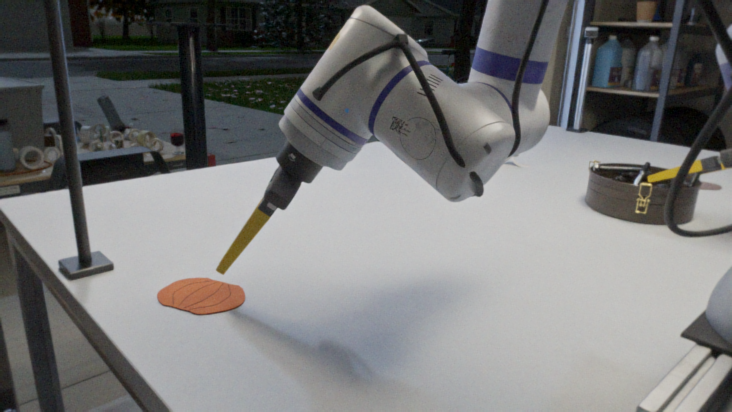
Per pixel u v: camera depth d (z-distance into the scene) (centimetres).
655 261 87.7
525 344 62.9
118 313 66.9
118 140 316.1
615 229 101.9
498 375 57.0
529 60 61.0
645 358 60.7
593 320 68.7
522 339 63.9
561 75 308.1
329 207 109.6
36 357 115.7
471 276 80.3
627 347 62.8
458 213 108.3
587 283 79.1
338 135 60.4
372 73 57.0
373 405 51.9
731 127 425.3
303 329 64.7
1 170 258.0
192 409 50.5
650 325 67.8
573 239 96.2
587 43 197.3
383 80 56.4
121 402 161.1
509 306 71.7
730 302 56.3
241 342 61.6
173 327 64.2
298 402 52.0
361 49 57.7
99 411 157.0
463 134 52.6
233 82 1058.3
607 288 77.7
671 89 318.1
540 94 68.5
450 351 61.1
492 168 57.4
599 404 52.9
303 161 63.5
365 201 114.2
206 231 94.8
